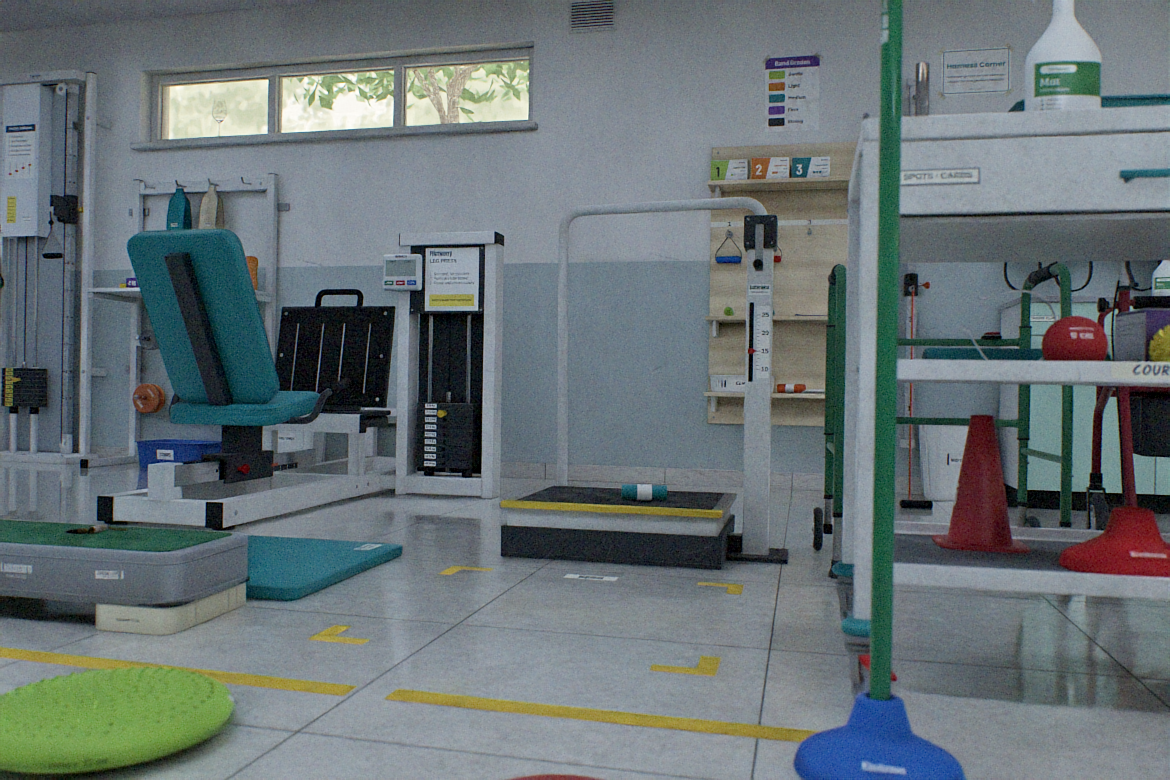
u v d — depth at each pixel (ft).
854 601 4.560
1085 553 4.682
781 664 5.277
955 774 3.592
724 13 14.752
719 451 14.770
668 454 14.960
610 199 15.184
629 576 7.659
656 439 15.006
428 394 13.016
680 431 14.915
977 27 13.872
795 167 14.032
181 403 10.838
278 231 16.596
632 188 15.098
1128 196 4.272
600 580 7.482
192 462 10.180
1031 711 4.549
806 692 4.795
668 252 14.961
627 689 4.799
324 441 15.979
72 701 3.912
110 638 5.551
